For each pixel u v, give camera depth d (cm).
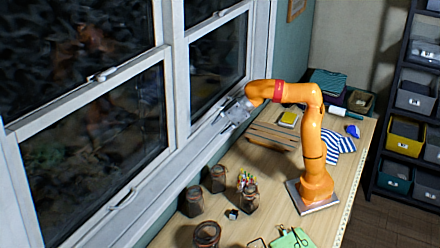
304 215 155.2
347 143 199.9
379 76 286.1
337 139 199.0
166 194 135.6
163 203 132.0
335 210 159.7
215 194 159.0
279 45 223.4
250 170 174.2
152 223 132.4
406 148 252.8
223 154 181.1
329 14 279.6
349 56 287.4
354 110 257.3
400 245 245.8
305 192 159.0
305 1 248.2
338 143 198.4
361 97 271.9
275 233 145.7
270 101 228.4
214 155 171.6
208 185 162.9
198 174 160.6
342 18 277.7
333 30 283.4
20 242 83.2
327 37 287.0
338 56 290.1
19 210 81.3
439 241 252.7
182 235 139.7
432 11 213.9
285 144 190.8
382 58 280.0
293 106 226.8
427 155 255.0
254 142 190.6
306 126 136.7
